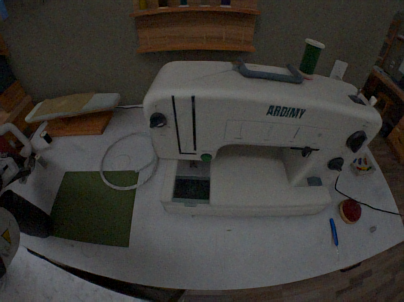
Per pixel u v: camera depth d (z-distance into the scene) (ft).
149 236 1.194
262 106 0.611
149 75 1.956
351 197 1.284
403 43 3.437
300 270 0.967
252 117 0.660
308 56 0.610
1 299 0.821
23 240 1.058
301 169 0.969
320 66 1.648
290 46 1.534
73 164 1.636
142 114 2.114
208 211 1.159
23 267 1.190
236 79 0.648
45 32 1.302
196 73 0.686
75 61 1.712
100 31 1.455
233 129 0.722
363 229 1.063
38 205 1.310
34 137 1.982
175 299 1.473
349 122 0.598
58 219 1.238
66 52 1.589
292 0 1.115
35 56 1.524
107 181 1.472
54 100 1.843
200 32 1.498
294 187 1.109
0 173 0.685
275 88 0.608
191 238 1.185
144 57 1.762
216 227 1.232
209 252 1.116
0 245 0.348
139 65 1.842
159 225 1.249
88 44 1.559
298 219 1.221
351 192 1.317
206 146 0.824
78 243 1.124
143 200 1.383
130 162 1.636
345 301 2.080
